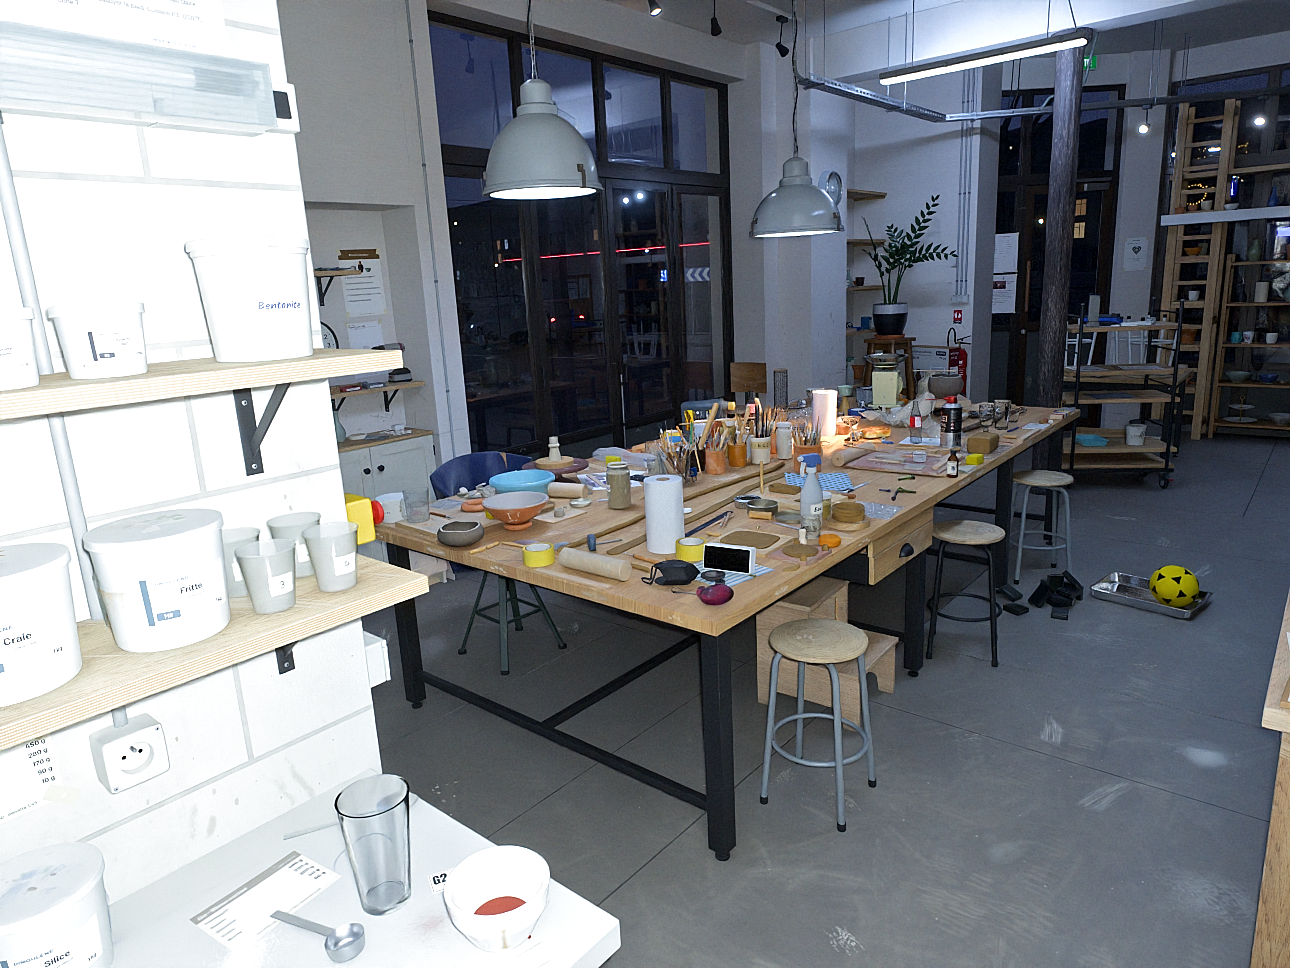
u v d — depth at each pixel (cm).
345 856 113.3
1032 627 381.2
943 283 753.0
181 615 90.5
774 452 400.7
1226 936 203.7
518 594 455.6
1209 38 694.4
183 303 105.7
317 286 431.7
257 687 118.8
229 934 100.3
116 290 99.8
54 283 95.0
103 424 100.3
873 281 795.4
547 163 293.5
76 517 97.7
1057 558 467.7
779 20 563.3
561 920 99.9
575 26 507.1
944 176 733.3
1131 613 390.6
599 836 252.6
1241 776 265.3
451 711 332.4
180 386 84.2
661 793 272.2
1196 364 772.7
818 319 686.4
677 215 630.4
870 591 433.9
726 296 689.9
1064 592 399.9
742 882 230.3
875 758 285.5
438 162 443.5
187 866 112.9
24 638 79.5
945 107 720.9
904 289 777.5
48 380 85.3
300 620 97.2
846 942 207.9
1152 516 534.0
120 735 101.9
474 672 365.3
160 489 106.0
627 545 271.2
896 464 357.8
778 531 279.6
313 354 103.9
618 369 596.4
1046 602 406.9
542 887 95.6
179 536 88.7
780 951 206.2
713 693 226.2
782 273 686.2
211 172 106.5
